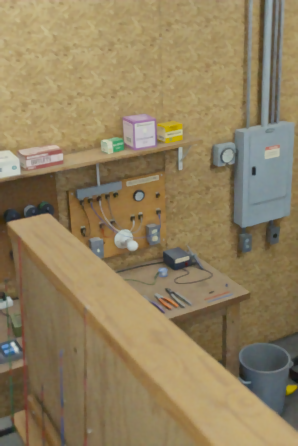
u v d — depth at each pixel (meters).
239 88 3.731
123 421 1.154
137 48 3.343
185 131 3.652
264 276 4.332
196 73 3.561
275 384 3.725
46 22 3.075
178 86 3.534
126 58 3.333
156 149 3.362
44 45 3.107
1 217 3.267
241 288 3.478
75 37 3.167
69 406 1.452
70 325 1.310
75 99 3.274
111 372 1.153
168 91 3.514
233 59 3.646
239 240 4.105
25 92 3.139
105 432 1.261
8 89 3.095
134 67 3.371
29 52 3.084
